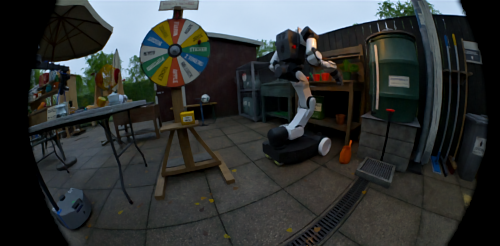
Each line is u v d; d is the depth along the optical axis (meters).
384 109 0.840
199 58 0.943
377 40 0.778
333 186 0.821
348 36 1.519
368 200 0.582
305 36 1.023
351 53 1.559
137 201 0.603
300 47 1.128
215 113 3.474
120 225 0.343
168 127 0.818
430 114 0.527
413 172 0.597
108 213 0.369
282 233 0.518
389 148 0.821
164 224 0.499
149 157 1.303
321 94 2.209
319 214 0.605
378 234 0.321
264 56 3.606
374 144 0.964
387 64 0.735
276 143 1.212
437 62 0.399
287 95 2.061
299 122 1.341
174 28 0.790
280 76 1.161
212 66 3.241
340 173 0.956
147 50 0.719
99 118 0.431
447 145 0.435
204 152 1.343
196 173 1.097
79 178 0.465
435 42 0.355
